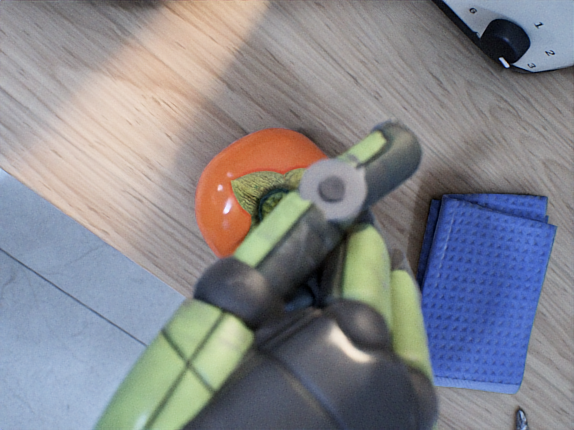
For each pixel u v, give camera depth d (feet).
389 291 0.413
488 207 0.988
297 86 0.911
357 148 0.420
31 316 3.516
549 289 1.072
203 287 0.372
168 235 0.895
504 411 1.085
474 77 0.980
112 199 0.869
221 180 0.747
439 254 0.956
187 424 0.312
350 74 0.929
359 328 0.339
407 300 0.451
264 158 0.746
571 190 1.055
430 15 0.947
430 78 0.962
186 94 0.873
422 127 0.970
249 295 0.364
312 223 0.387
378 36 0.931
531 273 1.015
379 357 0.330
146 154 0.871
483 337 1.012
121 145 0.861
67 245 3.510
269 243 0.382
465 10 0.874
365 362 0.324
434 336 0.987
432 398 0.366
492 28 0.828
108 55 0.841
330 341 0.328
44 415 3.613
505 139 1.009
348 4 0.913
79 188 0.856
